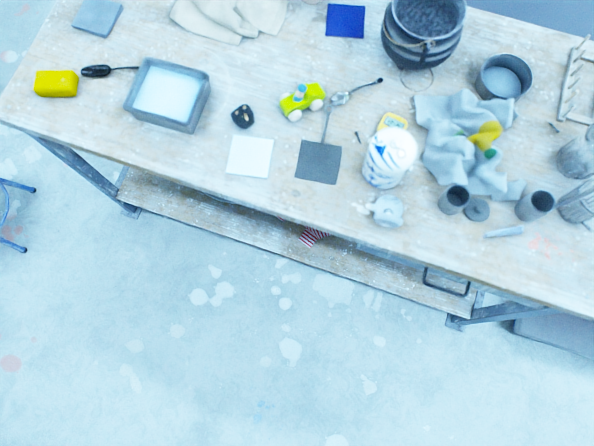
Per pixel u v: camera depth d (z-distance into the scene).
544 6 1.351
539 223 1.009
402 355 1.750
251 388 1.722
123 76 1.119
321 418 1.692
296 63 1.124
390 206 1.001
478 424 1.682
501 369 1.733
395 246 0.998
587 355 1.632
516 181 1.036
